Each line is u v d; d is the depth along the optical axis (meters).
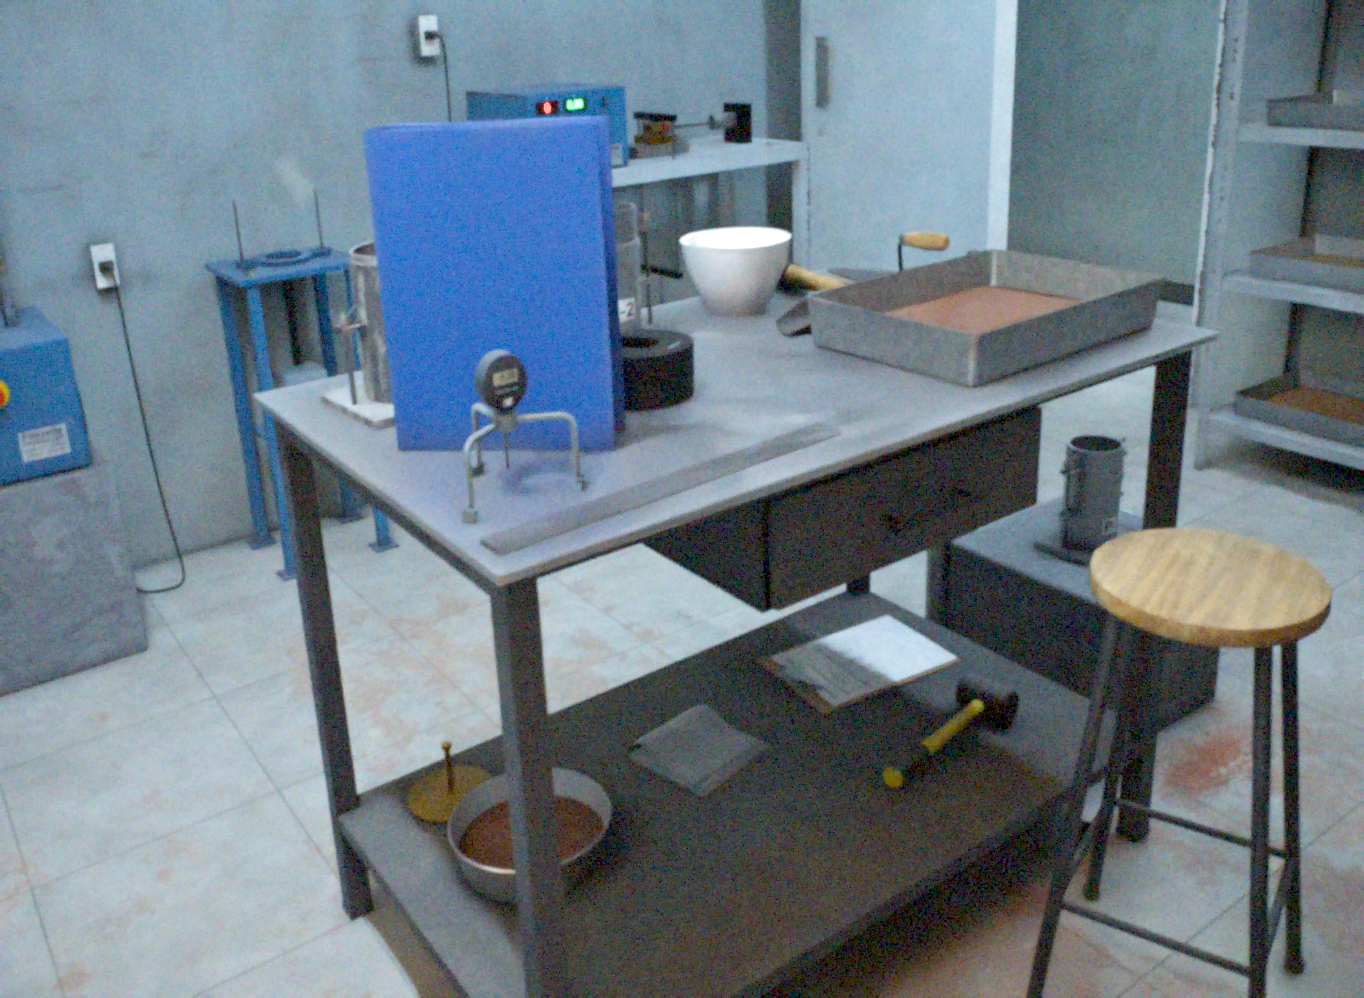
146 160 3.193
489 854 1.833
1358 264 3.524
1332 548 3.166
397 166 1.428
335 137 3.472
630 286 1.929
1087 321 1.780
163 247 3.266
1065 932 1.939
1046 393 1.640
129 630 2.928
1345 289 3.305
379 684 2.763
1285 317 3.901
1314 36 3.651
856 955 1.915
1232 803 2.219
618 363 1.541
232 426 3.482
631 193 4.101
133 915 2.084
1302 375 3.815
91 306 3.194
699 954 1.657
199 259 3.327
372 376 1.681
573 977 1.629
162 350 3.323
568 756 2.109
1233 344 4.067
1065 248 6.028
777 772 2.036
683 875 1.808
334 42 3.411
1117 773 1.888
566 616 3.026
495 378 1.326
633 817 1.943
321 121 3.438
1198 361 4.185
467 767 2.083
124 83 3.122
